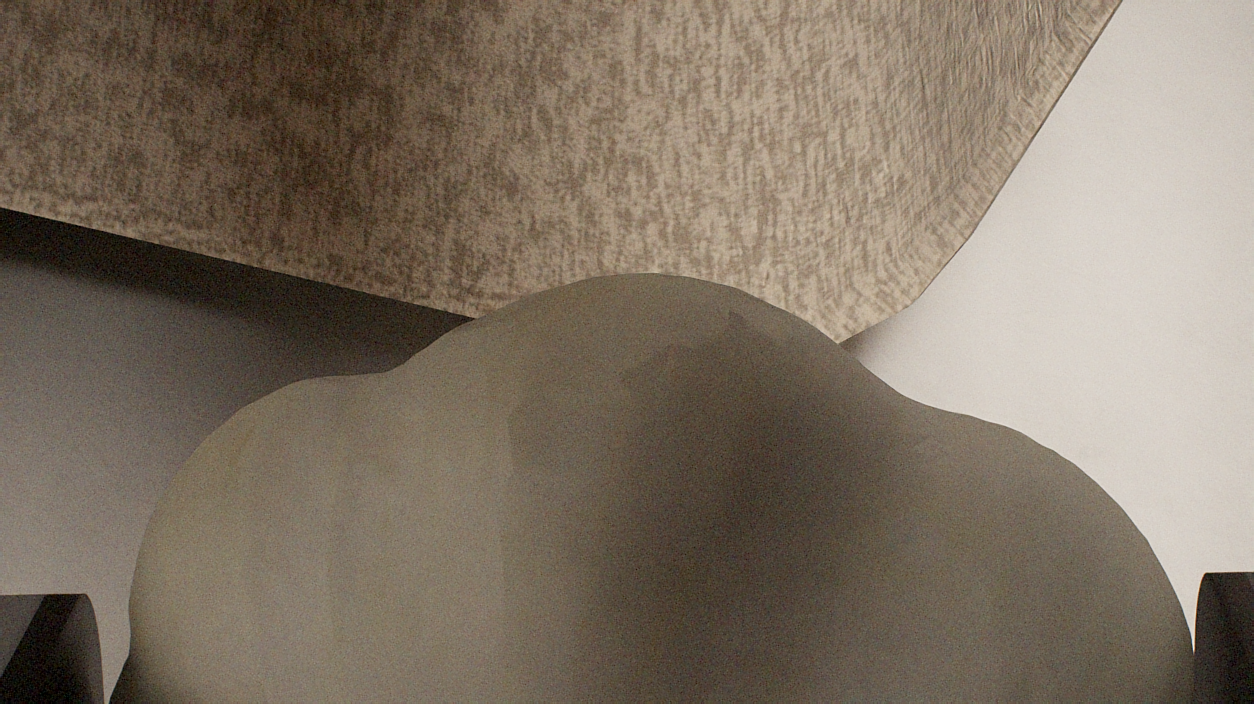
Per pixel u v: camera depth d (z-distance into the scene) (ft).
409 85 1.360
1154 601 0.497
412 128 1.348
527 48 1.391
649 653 0.465
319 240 1.303
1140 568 0.498
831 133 1.341
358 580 0.481
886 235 1.294
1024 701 0.474
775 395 0.480
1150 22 1.667
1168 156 1.616
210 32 1.340
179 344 1.377
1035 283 1.541
